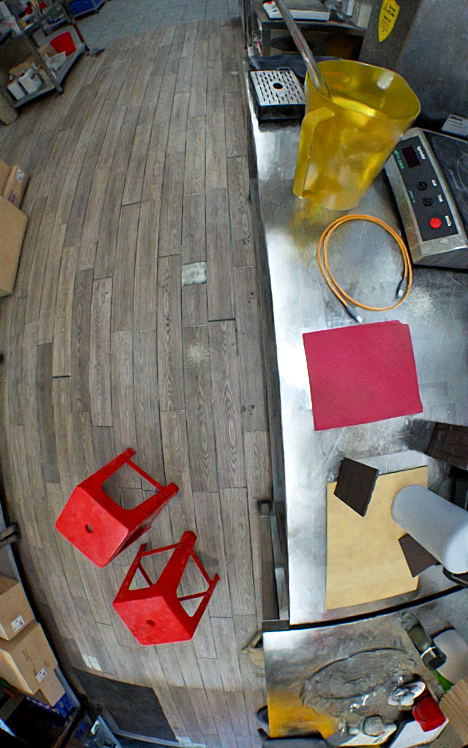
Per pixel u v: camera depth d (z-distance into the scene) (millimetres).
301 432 458
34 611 1160
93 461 1258
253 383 1268
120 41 1718
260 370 1273
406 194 440
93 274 1360
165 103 1499
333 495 440
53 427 1284
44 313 1352
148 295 1331
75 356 1317
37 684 723
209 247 1344
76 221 1407
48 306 1355
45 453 1271
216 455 1242
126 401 1282
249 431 1248
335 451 452
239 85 1494
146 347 1305
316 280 483
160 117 1479
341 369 460
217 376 1277
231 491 1222
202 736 991
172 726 1012
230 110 1459
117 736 976
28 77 1304
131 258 1358
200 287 1323
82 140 1498
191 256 1343
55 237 1404
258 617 1139
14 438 1287
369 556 423
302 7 555
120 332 1318
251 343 1286
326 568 429
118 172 1433
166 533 1209
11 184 1317
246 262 1328
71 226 1405
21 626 894
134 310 1326
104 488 1242
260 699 1049
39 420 1291
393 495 434
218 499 1220
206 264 1339
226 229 1352
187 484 1232
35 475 1261
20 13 795
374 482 328
